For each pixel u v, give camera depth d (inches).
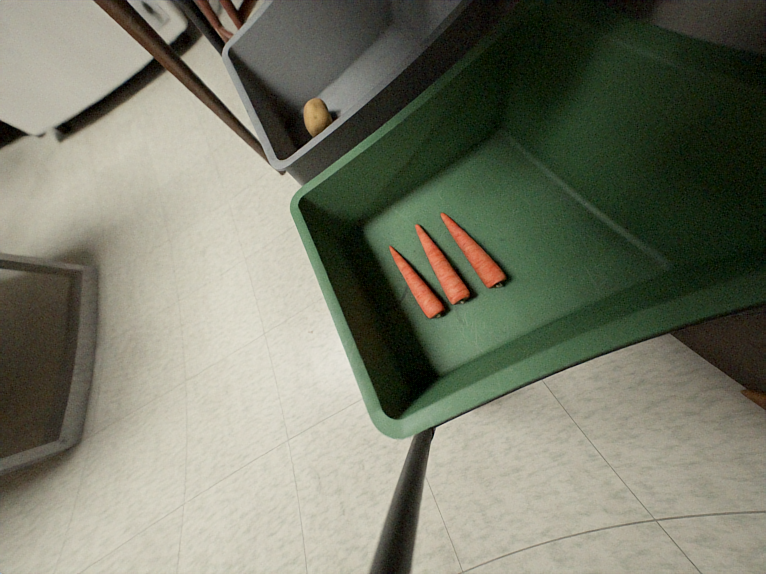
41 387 31.74
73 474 26.42
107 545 22.96
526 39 10.58
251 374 23.22
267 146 13.65
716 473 12.79
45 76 42.21
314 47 18.73
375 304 14.14
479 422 15.83
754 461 12.66
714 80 7.29
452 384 8.43
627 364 14.34
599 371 14.59
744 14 7.98
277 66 18.65
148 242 34.73
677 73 7.67
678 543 12.68
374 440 17.77
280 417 20.92
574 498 13.74
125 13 17.77
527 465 14.57
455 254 13.27
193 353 26.46
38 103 43.99
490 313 11.82
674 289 7.08
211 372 24.92
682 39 7.78
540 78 10.82
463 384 7.55
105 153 44.09
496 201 13.28
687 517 12.74
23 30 39.35
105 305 33.36
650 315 6.20
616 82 8.73
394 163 12.68
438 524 15.33
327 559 16.99
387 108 12.94
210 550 19.91
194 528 20.83
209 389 24.38
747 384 13.04
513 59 11.15
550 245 11.75
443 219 13.78
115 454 25.64
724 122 7.45
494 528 14.46
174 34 41.86
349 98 19.83
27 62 41.13
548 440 14.53
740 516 12.46
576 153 10.91
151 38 18.62
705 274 7.45
